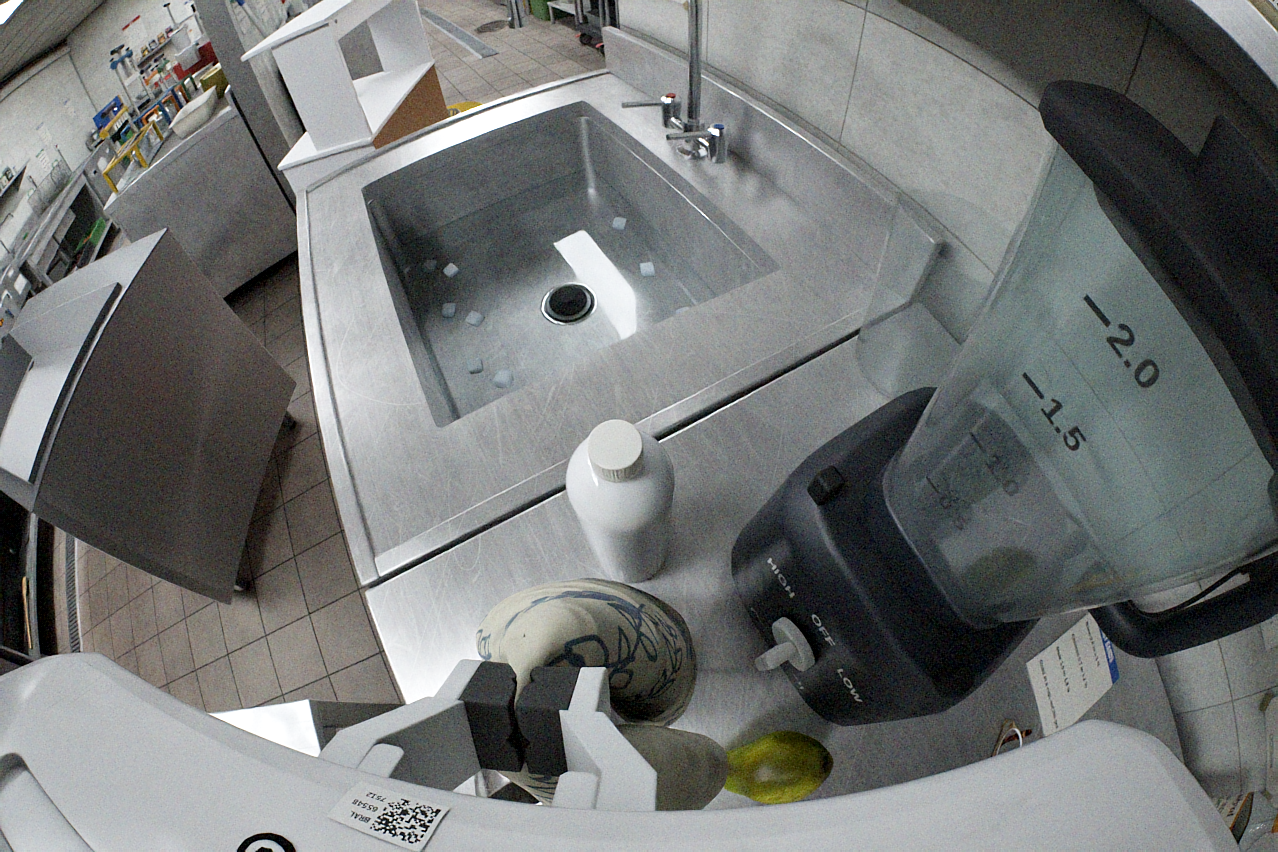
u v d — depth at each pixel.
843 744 0.345
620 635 0.146
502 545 0.446
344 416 0.528
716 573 0.424
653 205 0.820
